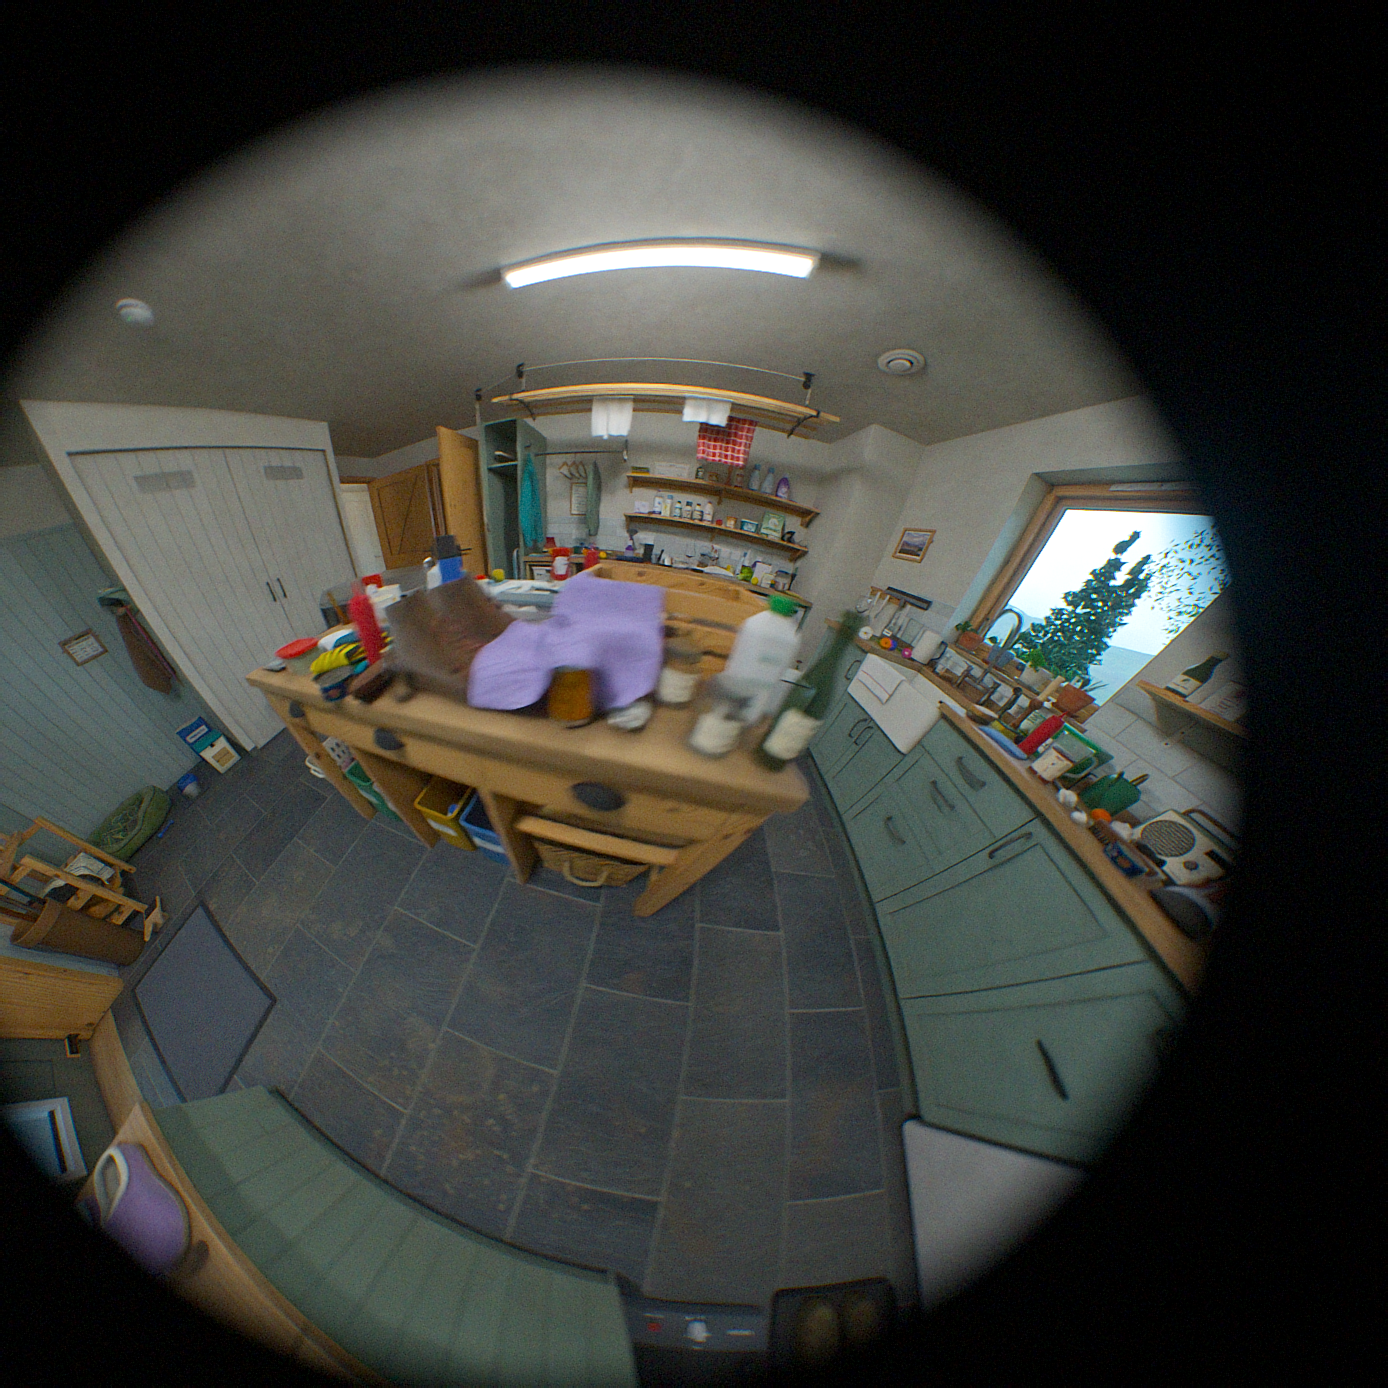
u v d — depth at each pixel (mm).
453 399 1223
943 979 336
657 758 346
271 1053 383
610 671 396
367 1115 345
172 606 725
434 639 383
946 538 686
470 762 484
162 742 1025
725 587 595
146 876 624
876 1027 451
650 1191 253
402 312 416
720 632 435
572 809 497
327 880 908
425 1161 286
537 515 1941
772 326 410
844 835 1063
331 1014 541
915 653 926
